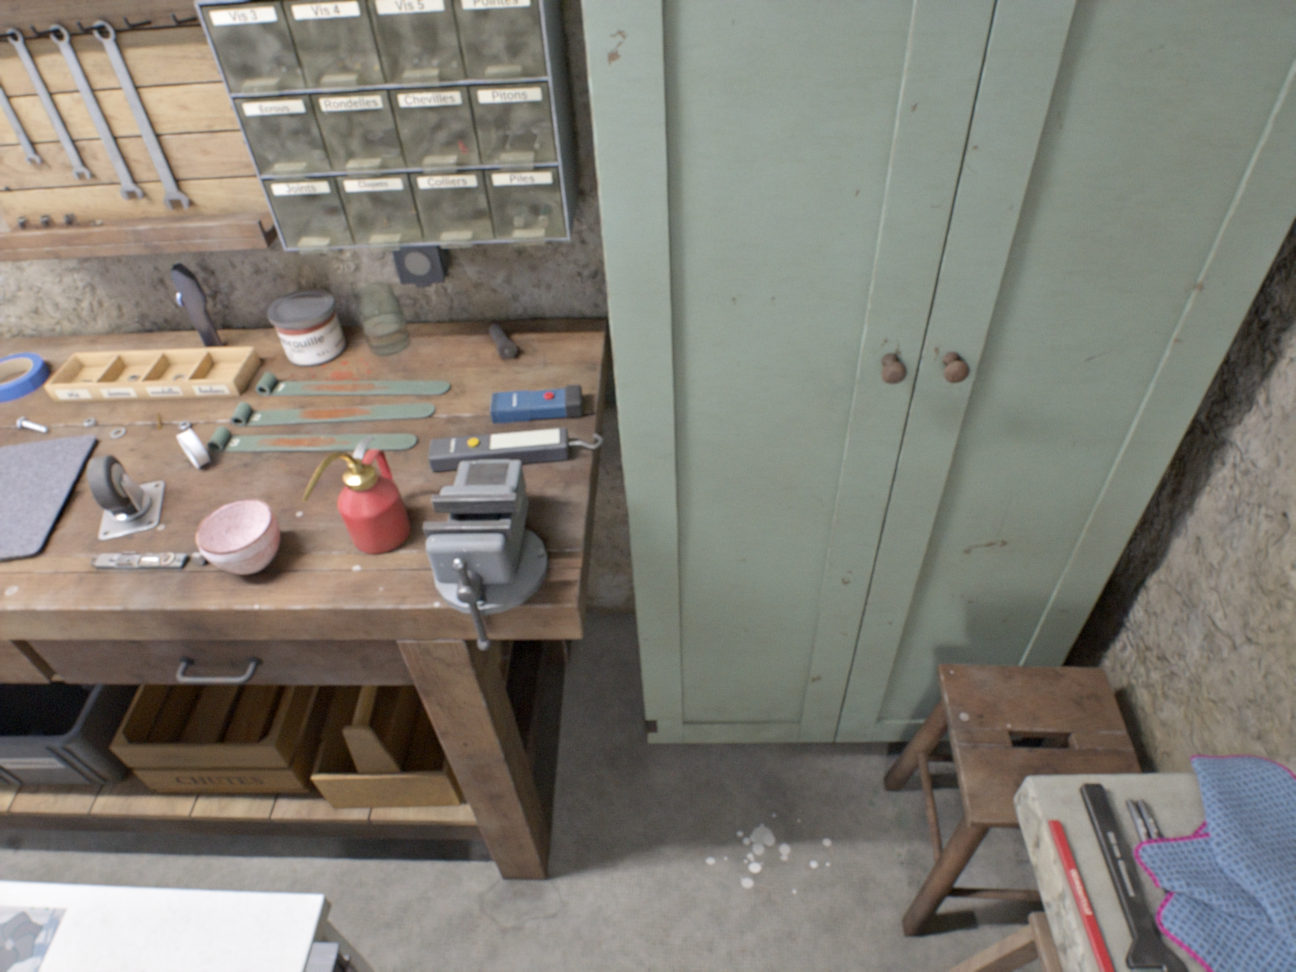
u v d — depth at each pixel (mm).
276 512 1136
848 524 1254
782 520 1262
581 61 1172
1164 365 1037
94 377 1388
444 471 1182
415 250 1304
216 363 1399
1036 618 1420
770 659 1520
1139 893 789
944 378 1060
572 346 1397
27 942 880
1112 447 1146
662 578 1352
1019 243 935
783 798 1715
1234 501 1156
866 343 1026
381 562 1060
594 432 1231
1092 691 1347
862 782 1732
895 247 935
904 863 1606
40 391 1377
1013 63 794
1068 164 870
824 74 814
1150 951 751
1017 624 1433
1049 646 1463
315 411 1291
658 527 1267
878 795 1709
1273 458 1069
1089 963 759
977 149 854
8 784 1548
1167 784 880
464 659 1081
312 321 1331
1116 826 838
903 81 811
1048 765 1258
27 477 1196
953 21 770
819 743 1802
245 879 1636
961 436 1138
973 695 1353
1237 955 752
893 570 1326
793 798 1714
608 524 1848
